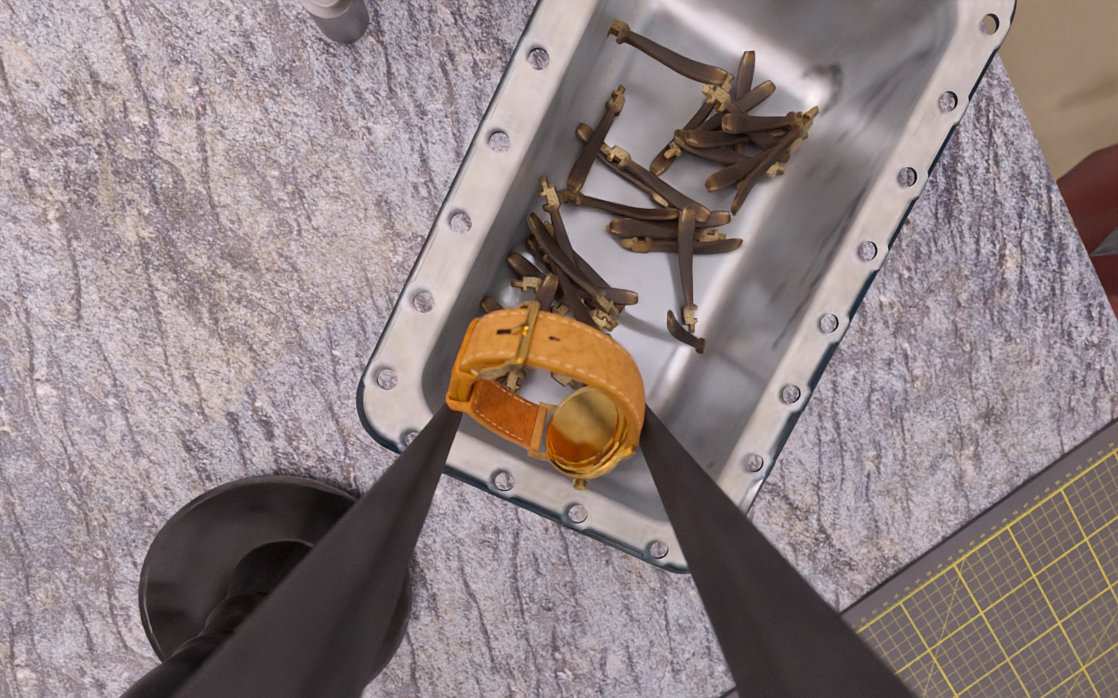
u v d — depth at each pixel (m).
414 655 0.274
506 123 0.168
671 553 0.193
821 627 0.063
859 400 0.283
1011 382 0.292
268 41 0.228
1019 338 0.289
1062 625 0.316
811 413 0.281
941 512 0.299
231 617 0.210
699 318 0.262
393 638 0.261
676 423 0.249
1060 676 0.321
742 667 0.068
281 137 0.233
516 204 0.202
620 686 0.290
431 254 0.171
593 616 0.283
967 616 0.307
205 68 0.226
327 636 0.057
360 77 0.234
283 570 0.241
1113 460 0.304
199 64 0.226
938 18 0.187
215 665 0.053
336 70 0.232
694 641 0.292
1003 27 0.180
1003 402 0.293
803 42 0.235
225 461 0.250
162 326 0.238
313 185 0.238
